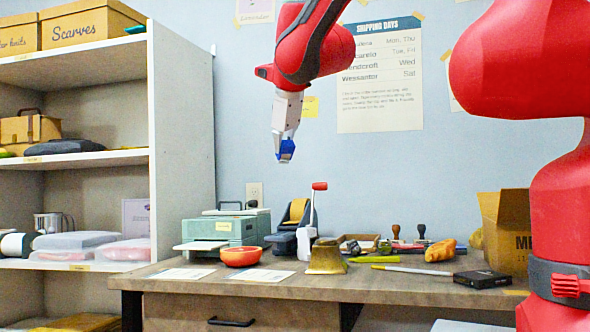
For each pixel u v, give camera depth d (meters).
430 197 1.344
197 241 1.195
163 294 0.958
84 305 1.715
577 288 0.330
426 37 1.363
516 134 1.272
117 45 1.273
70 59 1.390
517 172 1.268
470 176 1.308
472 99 0.395
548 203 0.377
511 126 1.277
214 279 0.912
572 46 0.349
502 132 1.284
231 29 1.588
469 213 1.306
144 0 1.718
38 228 1.529
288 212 1.299
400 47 1.387
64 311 1.747
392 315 1.369
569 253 0.360
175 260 1.178
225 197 1.573
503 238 0.838
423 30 1.367
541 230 0.387
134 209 1.575
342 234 1.429
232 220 1.159
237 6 1.581
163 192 1.236
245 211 1.276
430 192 1.344
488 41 0.372
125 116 1.681
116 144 1.690
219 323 0.871
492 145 1.292
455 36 1.335
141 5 1.722
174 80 1.319
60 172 1.777
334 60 0.752
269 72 0.878
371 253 1.184
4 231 1.509
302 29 0.688
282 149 0.958
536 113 0.388
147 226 1.552
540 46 0.354
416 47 1.371
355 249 1.125
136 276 0.973
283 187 1.502
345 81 1.441
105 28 1.332
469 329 0.584
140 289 0.945
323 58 0.723
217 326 0.912
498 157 1.285
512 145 1.274
